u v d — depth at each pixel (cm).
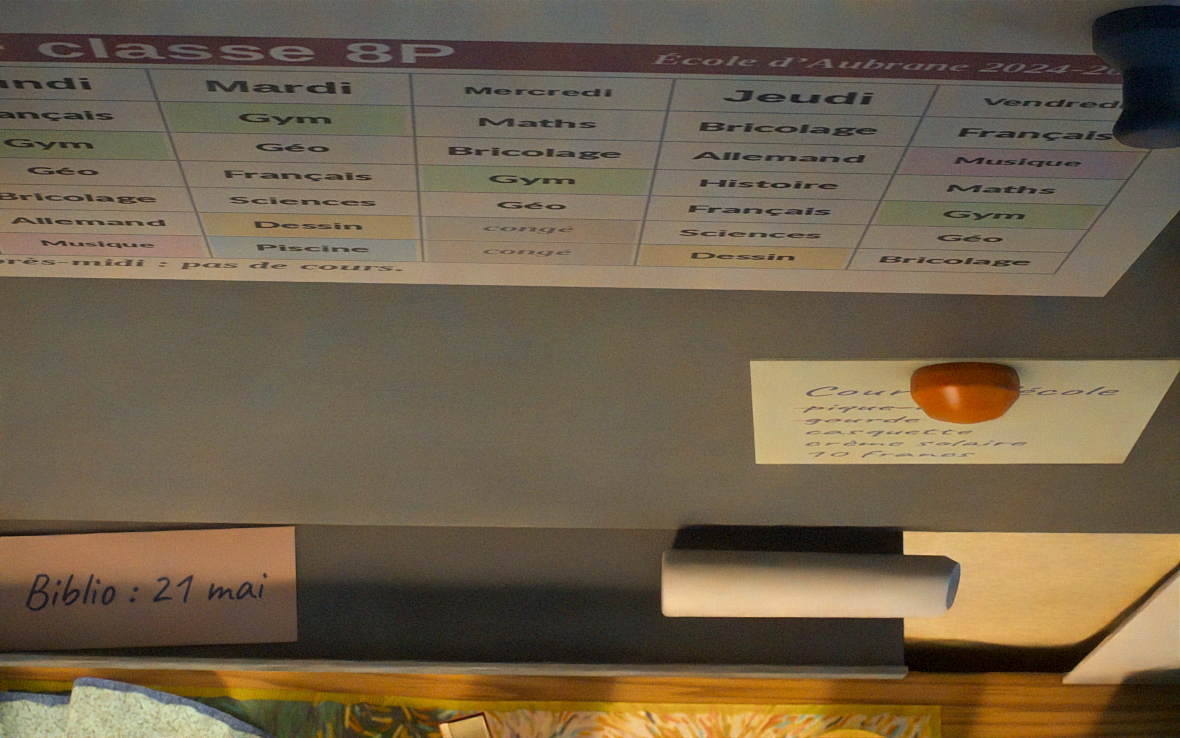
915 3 49.4
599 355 76.8
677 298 70.5
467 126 56.6
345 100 55.1
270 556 104.6
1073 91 54.0
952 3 49.3
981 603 134.4
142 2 49.7
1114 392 80.3
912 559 103.2
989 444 87.9
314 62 52.9
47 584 104.3
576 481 95.3
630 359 77.2
